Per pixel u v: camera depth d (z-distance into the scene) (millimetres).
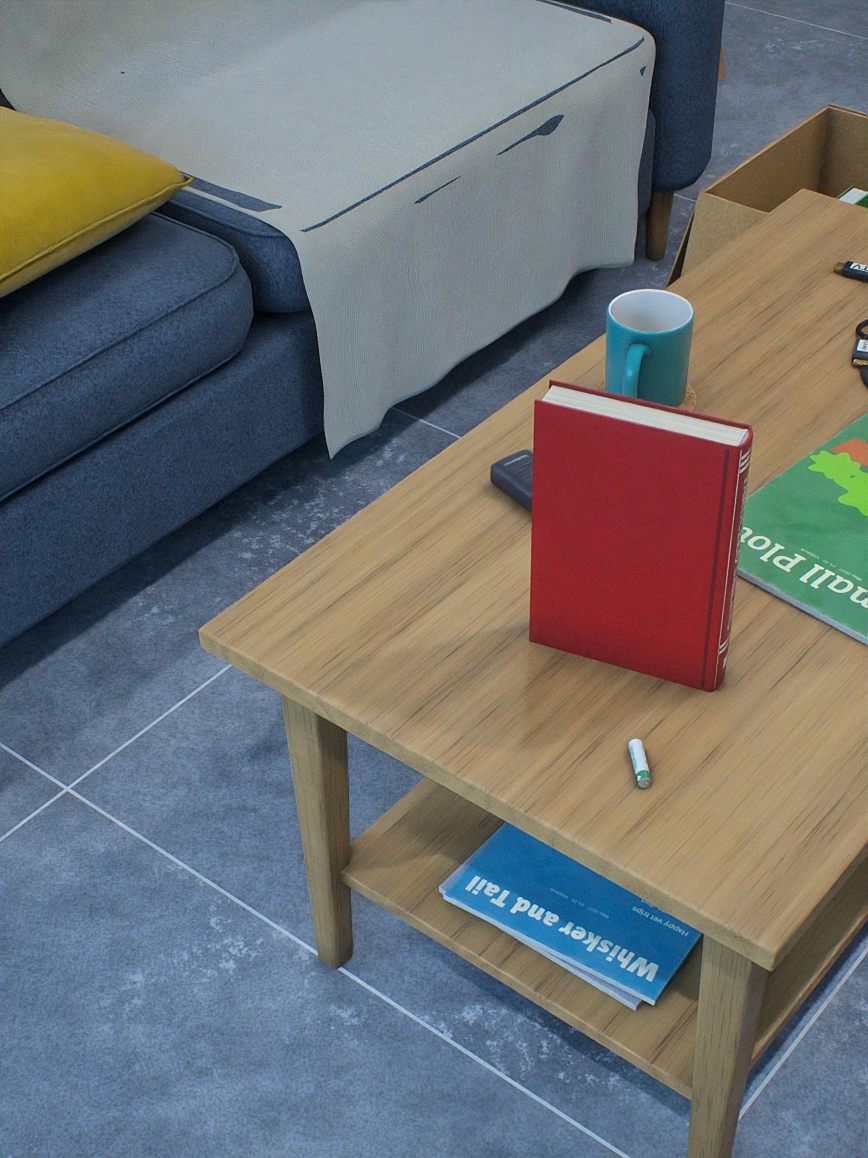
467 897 1615
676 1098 1624
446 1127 1605
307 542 2282
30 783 1952
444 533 1556
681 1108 1616
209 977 1741
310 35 2434
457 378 2580
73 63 2344
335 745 1554
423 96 2299
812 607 1459
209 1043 1680
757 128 3217
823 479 1598
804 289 1876
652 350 1631
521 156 2324
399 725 1368
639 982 1538
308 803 1596
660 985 1535
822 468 1611
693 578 1329
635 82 2469
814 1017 1692
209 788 1942
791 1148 1582
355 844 1687
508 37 2441
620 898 1612
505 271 2402
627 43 2462
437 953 1759
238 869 1850
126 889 1831
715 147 3159
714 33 2579
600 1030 1516
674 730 1358
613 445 1287
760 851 1261
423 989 1725
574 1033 1682
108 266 1964
